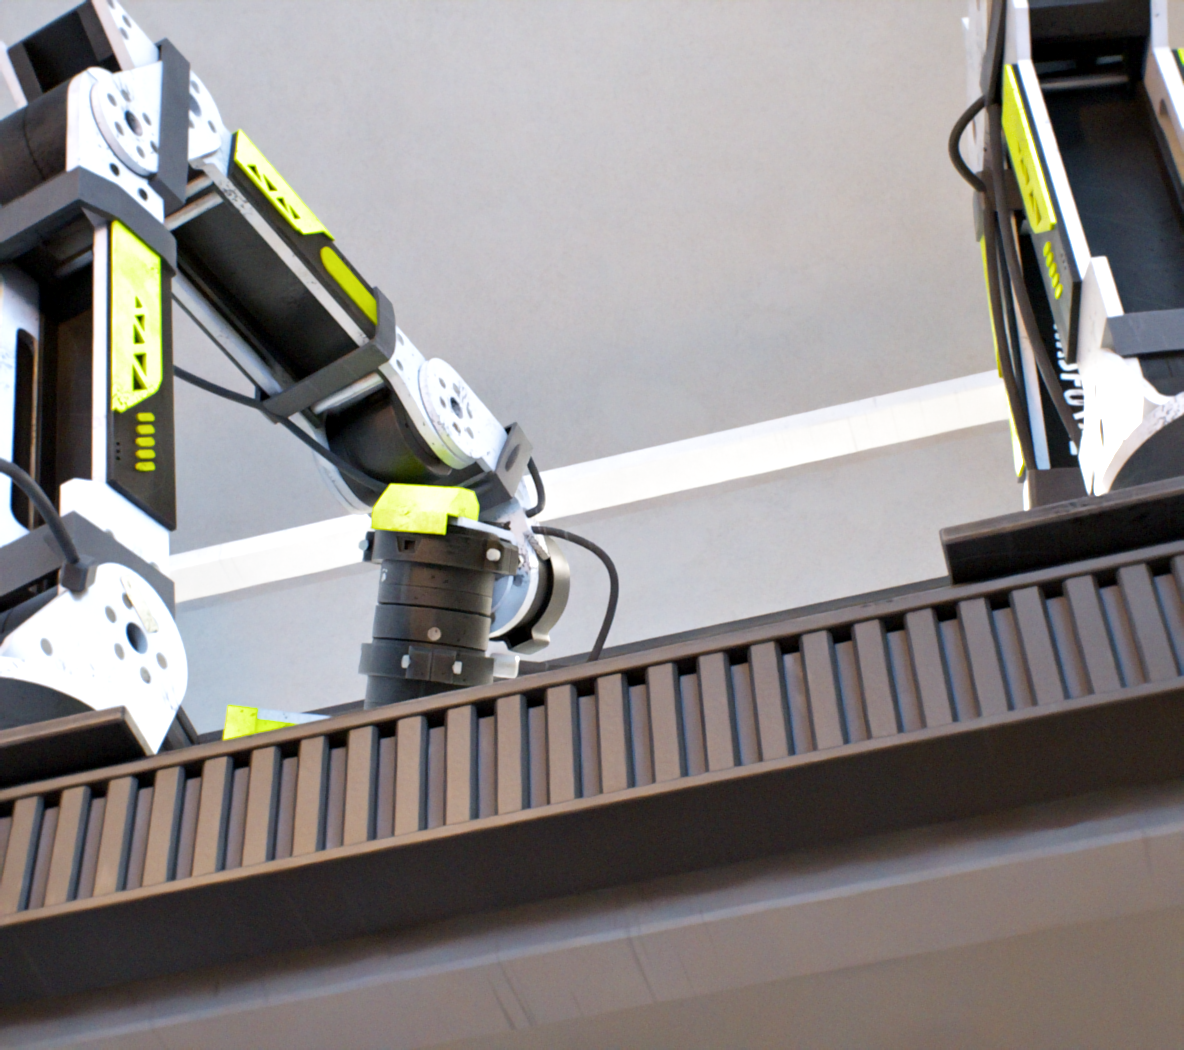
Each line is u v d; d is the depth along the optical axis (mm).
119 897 548
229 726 1116
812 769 522
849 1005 628
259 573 1758
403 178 2484
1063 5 894
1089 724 515
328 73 2393
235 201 1051
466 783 545
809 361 2674
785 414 2727
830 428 1678
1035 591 541
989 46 936
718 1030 634
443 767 555
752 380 2690
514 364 2662
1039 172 847
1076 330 817
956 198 2526
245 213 1056
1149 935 611
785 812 532
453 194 2500
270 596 2894
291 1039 577
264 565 1752
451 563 1115
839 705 533
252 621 2870
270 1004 568
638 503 2815
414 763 554
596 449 2754
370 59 2384
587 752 546
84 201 915
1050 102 928
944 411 1671
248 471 2759
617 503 1721
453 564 1115
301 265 1077
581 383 2684
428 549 1115
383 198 2501
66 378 944
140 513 859
